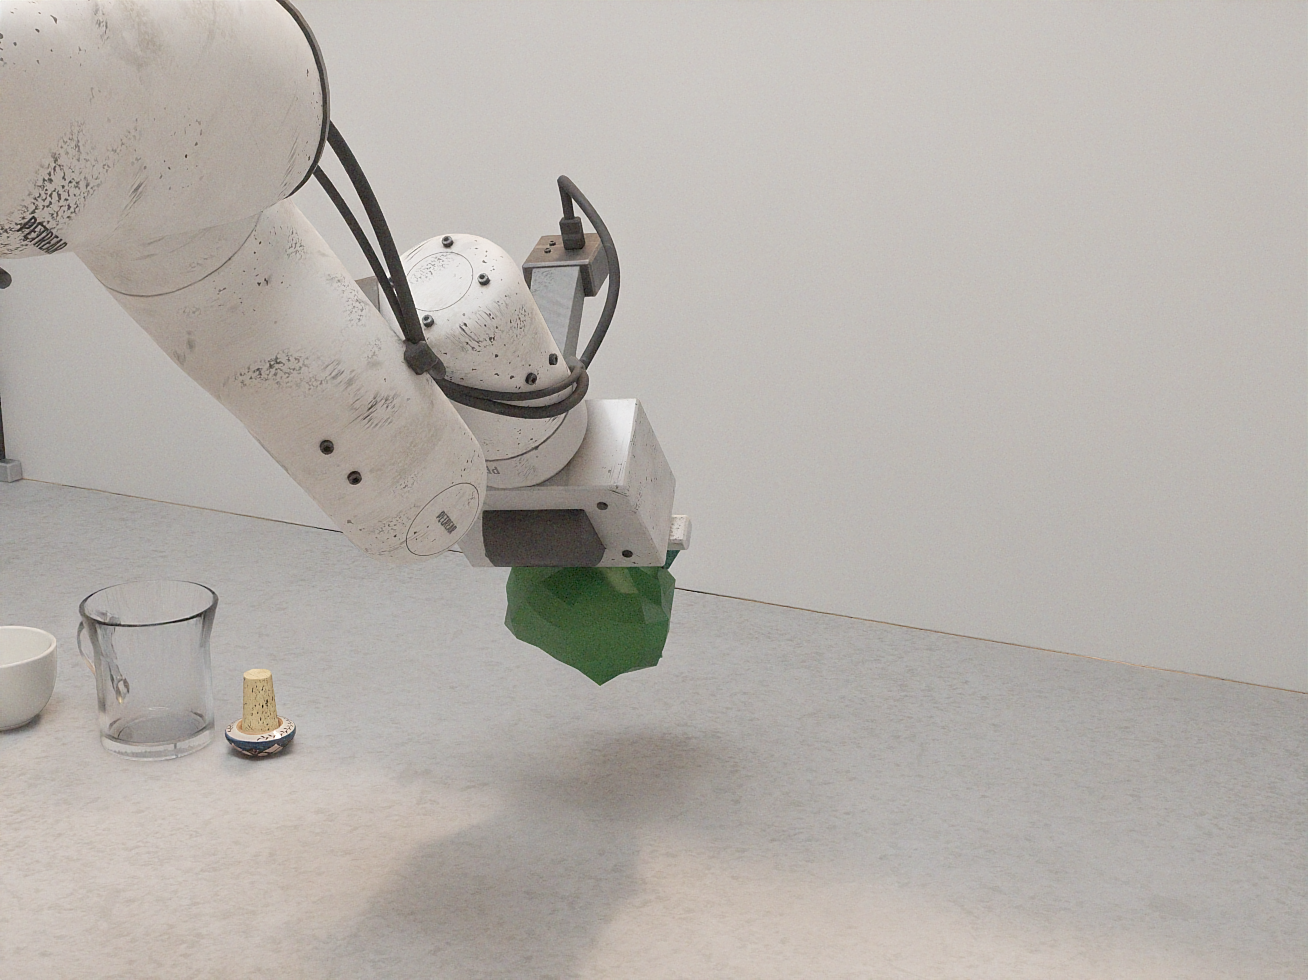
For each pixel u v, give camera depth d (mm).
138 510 1715
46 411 1775
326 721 1268
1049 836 1119
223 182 659
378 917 1019
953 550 1420
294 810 1140
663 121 1433
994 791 1176
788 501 1468
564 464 1015
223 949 985
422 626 1441
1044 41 1297
